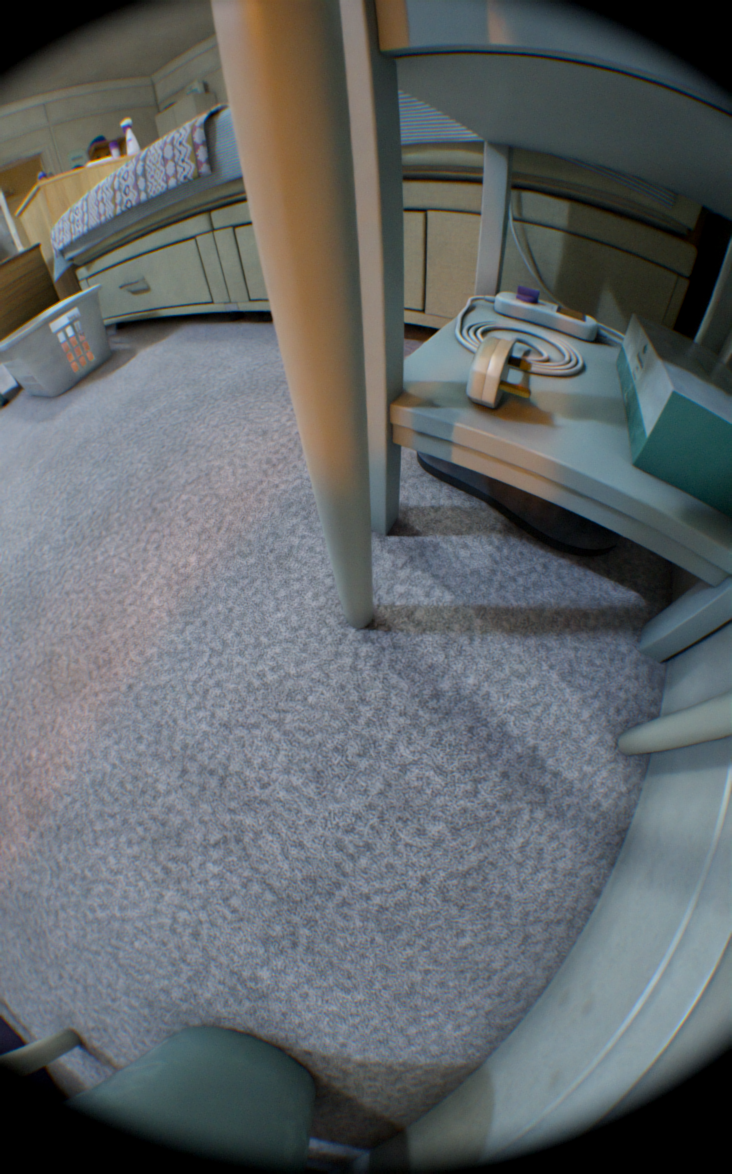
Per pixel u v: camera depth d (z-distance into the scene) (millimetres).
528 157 230
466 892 192
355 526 192
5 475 566
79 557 397
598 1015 66
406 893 197
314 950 172
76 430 602
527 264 372
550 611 314
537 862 197
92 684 302
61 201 571
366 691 290
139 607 349
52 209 567
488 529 370
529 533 360
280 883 206
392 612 327
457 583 338
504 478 244
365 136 88
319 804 242
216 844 223
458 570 346
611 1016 58
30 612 355
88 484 482
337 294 90
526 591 327
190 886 201
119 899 185
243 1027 120
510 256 390
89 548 404
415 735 267
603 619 303
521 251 360
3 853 185
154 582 365
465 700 279
